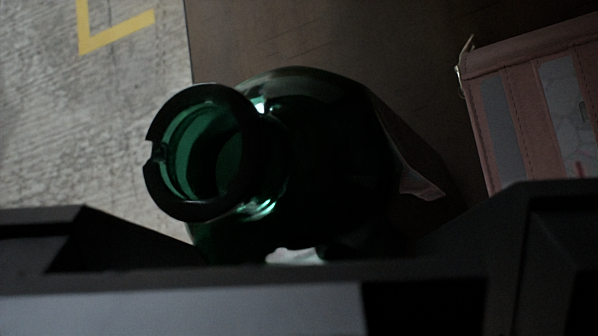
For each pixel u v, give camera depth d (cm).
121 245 9.6
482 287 5.7
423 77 24.9
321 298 5.5
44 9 179.0
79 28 169.8
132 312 5.6
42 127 170.3
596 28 19.6
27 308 5.7
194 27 31.5
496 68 20.9
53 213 8.0
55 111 168.8
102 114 159.5
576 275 6.2
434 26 25.1
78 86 165.9
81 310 5.6
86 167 159.0
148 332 5.3
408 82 25.2
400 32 25.8
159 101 150.5
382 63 25.9
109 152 155.9
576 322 6.5
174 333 5.2
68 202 160.1
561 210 7.3
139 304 5.7
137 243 10.4
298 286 5.7
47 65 173.9
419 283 5.7
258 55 29.2
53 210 8.0
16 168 172.8
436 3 25.2
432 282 5.7
